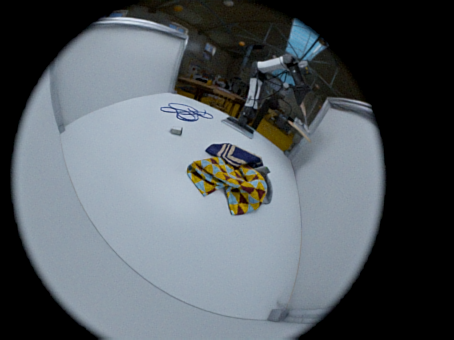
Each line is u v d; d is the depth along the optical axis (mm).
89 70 206
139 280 115
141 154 314
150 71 548
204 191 291
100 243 121
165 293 128
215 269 183
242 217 278
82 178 204
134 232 187
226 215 270
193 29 2793
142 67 472
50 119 107
